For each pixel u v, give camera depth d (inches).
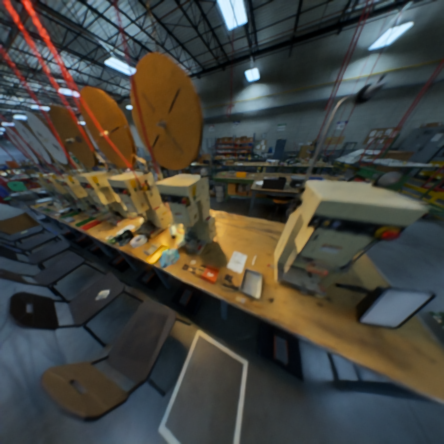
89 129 43.21
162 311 40.21
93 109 37.28
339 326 26.70
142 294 62.10
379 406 33.09
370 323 26.45
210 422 32.46
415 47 181.61
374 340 24.59
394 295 22.38
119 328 50.72
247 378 38.20
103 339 48.02
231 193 147.12
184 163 34.53
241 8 123.39
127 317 53.90
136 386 26.35
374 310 24.60
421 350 23.13
